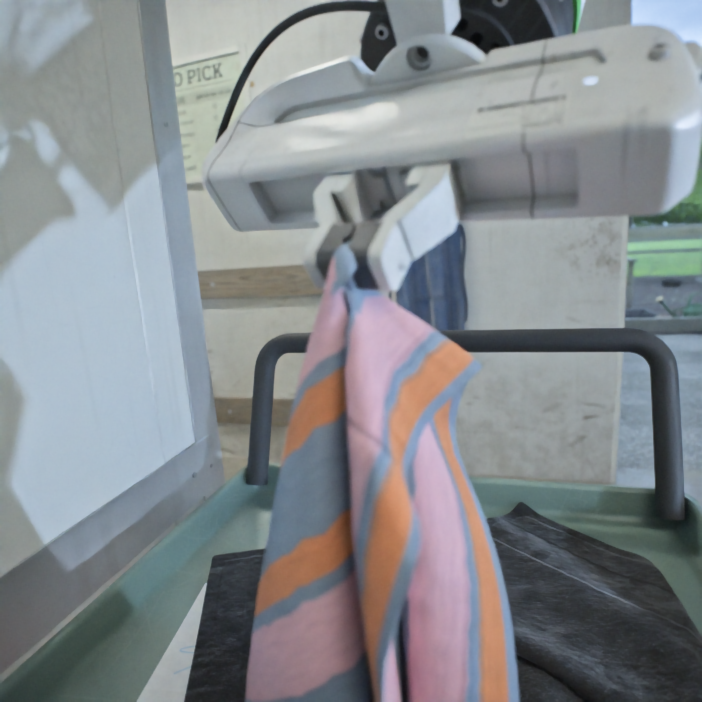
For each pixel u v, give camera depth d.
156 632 0.355
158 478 0.509
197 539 0.459
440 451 0.184
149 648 0.340
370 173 0.190
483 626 0.169
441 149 0.166
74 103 0.409
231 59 2.114
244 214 0.231
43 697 0.296
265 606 0.172
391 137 0.178
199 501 0.585
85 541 0.416
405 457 0.156
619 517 0.452
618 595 0.344
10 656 0.346
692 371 3.481
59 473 0.395
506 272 1.984
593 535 0.433
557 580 0.366
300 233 2.206
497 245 1.971
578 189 0.158
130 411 0.475
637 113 0.137
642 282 8.940
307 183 0.211
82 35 0.415
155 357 0.512
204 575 0.418
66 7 0.398
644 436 2.461
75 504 0.410
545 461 2.105
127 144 0.472
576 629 0.320
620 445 2.382
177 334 0.548
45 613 0.376
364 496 0.137
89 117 0.425
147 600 0.388
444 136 0.166
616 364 1.935
